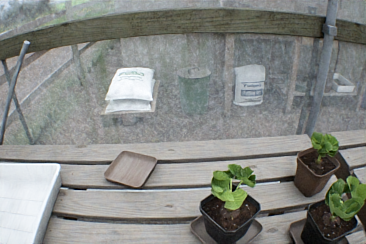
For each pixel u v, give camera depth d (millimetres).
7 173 551
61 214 492
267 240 428
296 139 707
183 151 682
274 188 547
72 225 460
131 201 529
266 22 601
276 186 552
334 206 325
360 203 297
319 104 710
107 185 572
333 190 340
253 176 378
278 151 664
